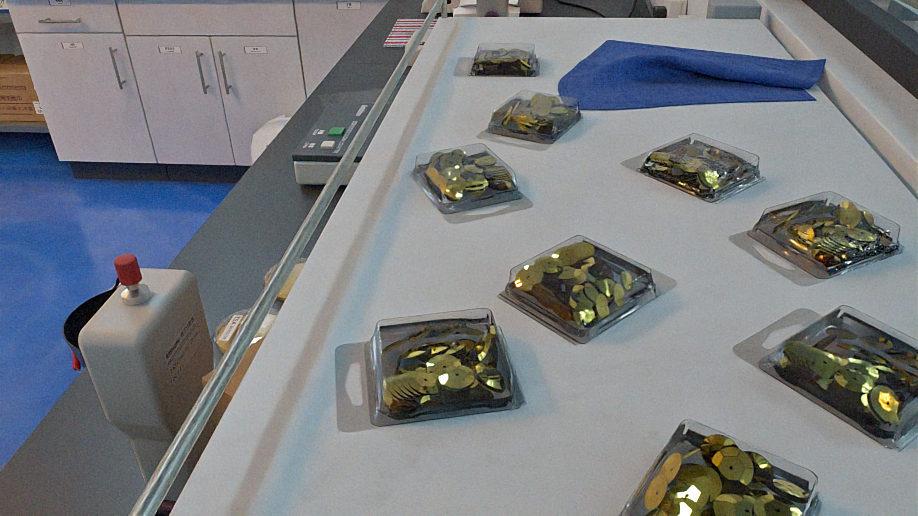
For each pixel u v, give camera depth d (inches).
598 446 12.42
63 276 102.63
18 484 27.97
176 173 126.79
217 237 43.63
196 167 125.68
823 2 34.18
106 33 112.27
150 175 127.63
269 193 48.35
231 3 107.42
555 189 20.53
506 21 35.93
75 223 115.70
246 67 112.45
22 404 80.63
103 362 22.34
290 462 12.30
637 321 15.33
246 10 107.72
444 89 27.78
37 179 129.95
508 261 17.43
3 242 111.20
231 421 13.15
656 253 17.56
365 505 11.51
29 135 147.79
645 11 79.57
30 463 28.87
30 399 81.29
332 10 106.24
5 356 87.84
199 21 109.44
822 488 11.54
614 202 19.79
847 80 26.98
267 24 108.47
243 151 120.27
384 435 12.77
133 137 121.31
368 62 71.87
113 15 110.50
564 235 18.38
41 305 96.74
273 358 14.62
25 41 114.43
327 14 106.63
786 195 19.88
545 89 27.50
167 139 120.76
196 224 114.35
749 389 13.50
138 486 27.77
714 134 23.52
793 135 23.30
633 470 11.96
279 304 37.64
